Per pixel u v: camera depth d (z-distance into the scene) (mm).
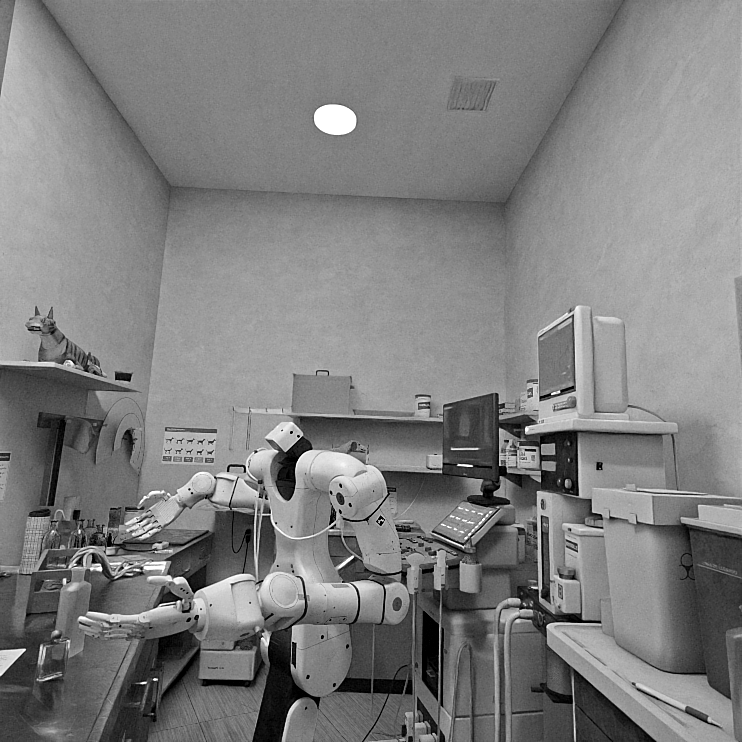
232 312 3741
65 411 2624
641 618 1041
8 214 2157
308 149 3348
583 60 2534
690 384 1636
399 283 3806
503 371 3713
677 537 1013
